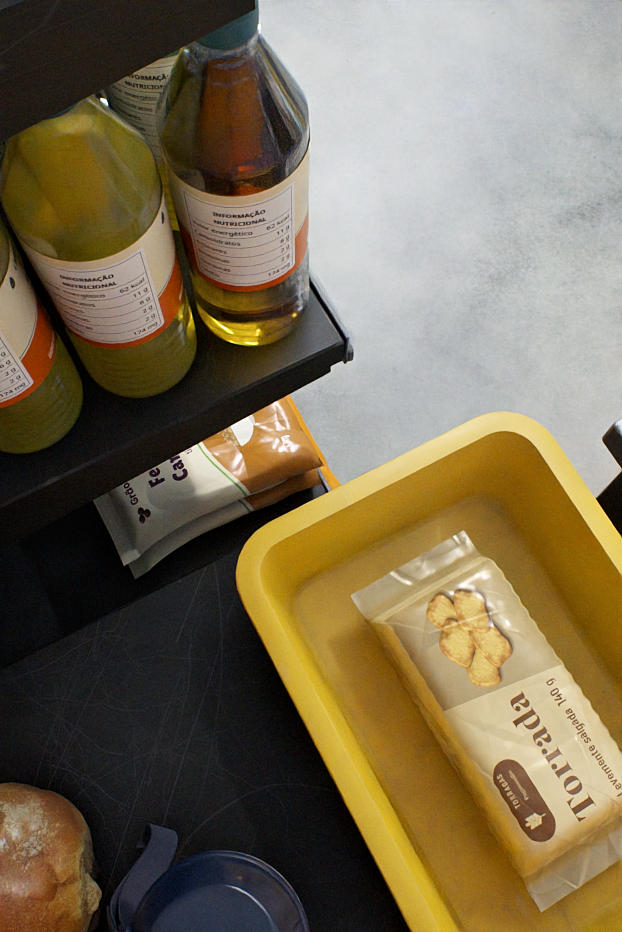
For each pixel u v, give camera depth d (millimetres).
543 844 449
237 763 529
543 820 452
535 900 473
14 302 461
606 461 1501
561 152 1715
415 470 517
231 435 866
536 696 472
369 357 1566
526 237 1650
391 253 1638
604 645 537
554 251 1640
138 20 313
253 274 530
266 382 618
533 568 566
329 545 539
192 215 489
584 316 1594
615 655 531
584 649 549
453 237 1650
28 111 326
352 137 1726
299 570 546
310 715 471
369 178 1694
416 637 484
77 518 945
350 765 462
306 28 1818
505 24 1822
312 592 561
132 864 510
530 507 552
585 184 1690
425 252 1639
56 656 550
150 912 386
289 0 1843
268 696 542
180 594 563
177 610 560
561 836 450
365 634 552
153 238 464
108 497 872
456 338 1579
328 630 553
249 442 864
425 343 1576
